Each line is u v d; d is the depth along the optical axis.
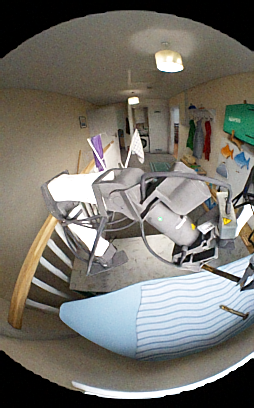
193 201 0.152
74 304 0.342
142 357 0.163
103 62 0.751
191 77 1.122
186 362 0.114
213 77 0.841
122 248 0.609
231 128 0.978
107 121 3.208
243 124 0.751
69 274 1.955
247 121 0.671
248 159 0.947
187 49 0.351
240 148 1.050
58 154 1.895
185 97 2.124
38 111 1.110
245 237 0.915
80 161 2.866
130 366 0.145
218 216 0.155
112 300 0.367
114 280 0.473
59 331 0.376
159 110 3.676
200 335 0.196
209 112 1.485
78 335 0.472
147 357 0.161
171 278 0.420
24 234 1.101
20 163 1.039
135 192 0.179
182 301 0.333
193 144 2.208
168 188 0.167
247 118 0.651
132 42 0.360
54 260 1.619
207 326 0.218
